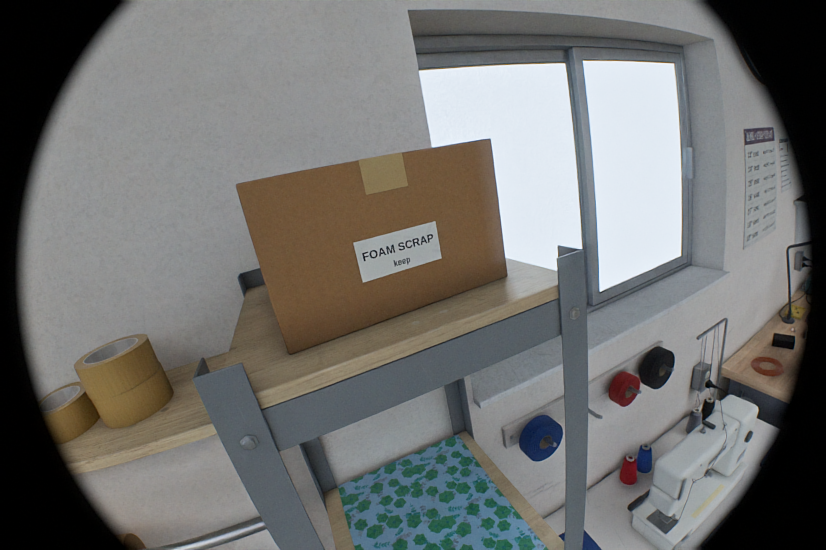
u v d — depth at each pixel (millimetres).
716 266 1269
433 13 665
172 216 554
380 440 794
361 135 646
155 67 497
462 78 881
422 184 344
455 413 839
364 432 774
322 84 602
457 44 814
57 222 482
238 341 375
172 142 532
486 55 884
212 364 569
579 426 417
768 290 1502
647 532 912
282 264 301
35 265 476
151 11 472
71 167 477
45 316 496
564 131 1035
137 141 511
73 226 495
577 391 401
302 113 600
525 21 782
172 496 636
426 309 362
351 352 302
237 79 549
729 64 1061
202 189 564
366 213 325
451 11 669
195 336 604
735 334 1410
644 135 1130
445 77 864
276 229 294
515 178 1000
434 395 826
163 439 385
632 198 1161
